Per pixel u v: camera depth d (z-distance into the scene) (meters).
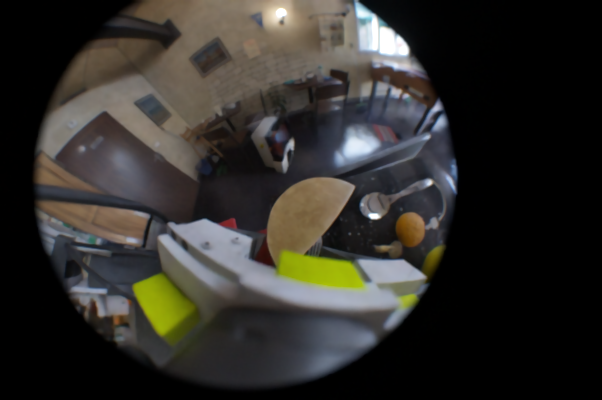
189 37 0.661
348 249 0.128
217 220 1.442
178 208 1.505
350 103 1.308
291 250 0.080
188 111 1.854
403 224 0.065
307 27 0.478
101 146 0.565
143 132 1.144
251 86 1.485
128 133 0.890
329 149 1.160
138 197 0.966
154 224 0.662
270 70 1.214
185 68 1.103
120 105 0.739
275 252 0.085
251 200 1.360
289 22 0.479
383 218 0.109
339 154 1.054
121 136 0.800
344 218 0.161
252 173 1.590
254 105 1.819
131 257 0.088
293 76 1.163
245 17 0.481
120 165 0.795
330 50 0.677
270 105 1.792
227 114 1.445
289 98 1.616
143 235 0.515
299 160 1.316
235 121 2.137
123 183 0.812
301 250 0.077
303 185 0.125
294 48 0.831
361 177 0.173
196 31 0.601
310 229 0.086
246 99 1.708
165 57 0.837
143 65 0.803
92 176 0.471
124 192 0.808
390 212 0.102
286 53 0.929
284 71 1.196
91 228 0.218
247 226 1.199
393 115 0.673
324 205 0.095
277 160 1.341
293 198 0.117
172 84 1.298
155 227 0.661
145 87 1.070
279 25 0.550
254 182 1.487
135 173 0.976
